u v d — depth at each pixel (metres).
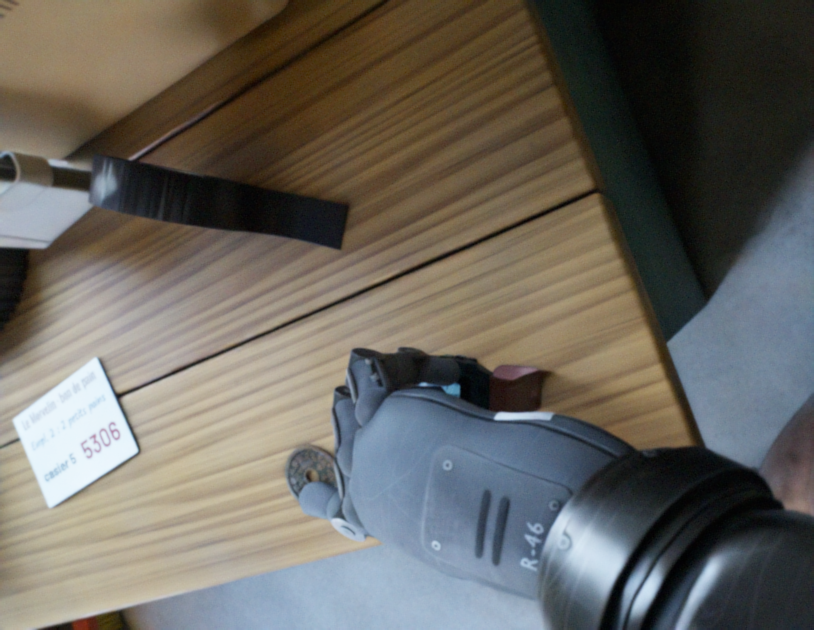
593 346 0.336
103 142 0.463
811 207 1.067
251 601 1.578
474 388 0.289
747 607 0.129
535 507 0.178
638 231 0.610
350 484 0.217
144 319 0.457
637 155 0.919
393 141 0.373
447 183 0.362
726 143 1.111
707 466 0.154
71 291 0.484
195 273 0.436
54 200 0.441
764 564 0.129
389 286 0.380
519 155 0.345
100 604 0.492
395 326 0.380
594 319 0.335
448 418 0.198
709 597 0.132
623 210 0.567
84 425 0.484
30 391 0.509
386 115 0.374
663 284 0.638
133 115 0.450
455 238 0.362
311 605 1.509
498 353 0.356
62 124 0.435
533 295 0.346
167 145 0.439
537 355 0.348
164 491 0.459
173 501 0.457
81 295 0.480
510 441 0.186
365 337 0.388
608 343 0.333
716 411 1.142
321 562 1.491
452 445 0.192
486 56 0.349
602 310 0.333
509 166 0.347
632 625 0.141
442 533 0.194
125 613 1.752
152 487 0.464
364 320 0.388
